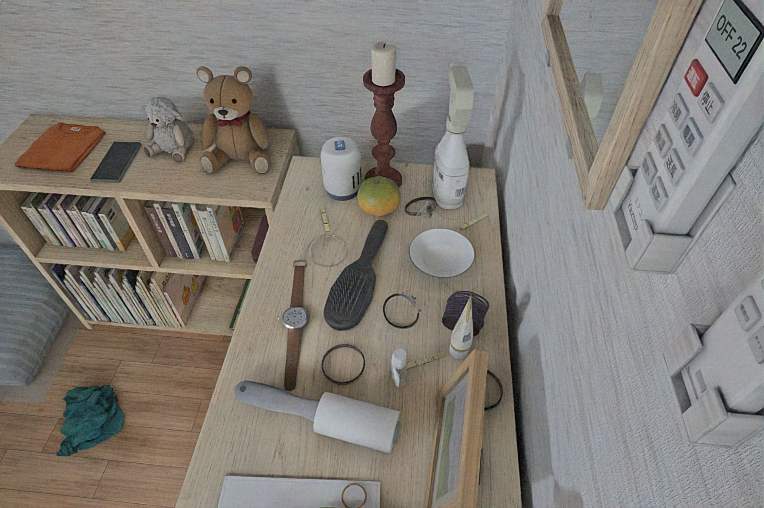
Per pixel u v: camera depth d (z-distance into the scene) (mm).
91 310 1668
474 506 502
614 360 423
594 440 453
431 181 1019
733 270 276
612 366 426
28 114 1454
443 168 901
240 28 1194
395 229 931
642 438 364
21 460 1466
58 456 1473
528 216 781
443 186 923
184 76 1307
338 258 886
